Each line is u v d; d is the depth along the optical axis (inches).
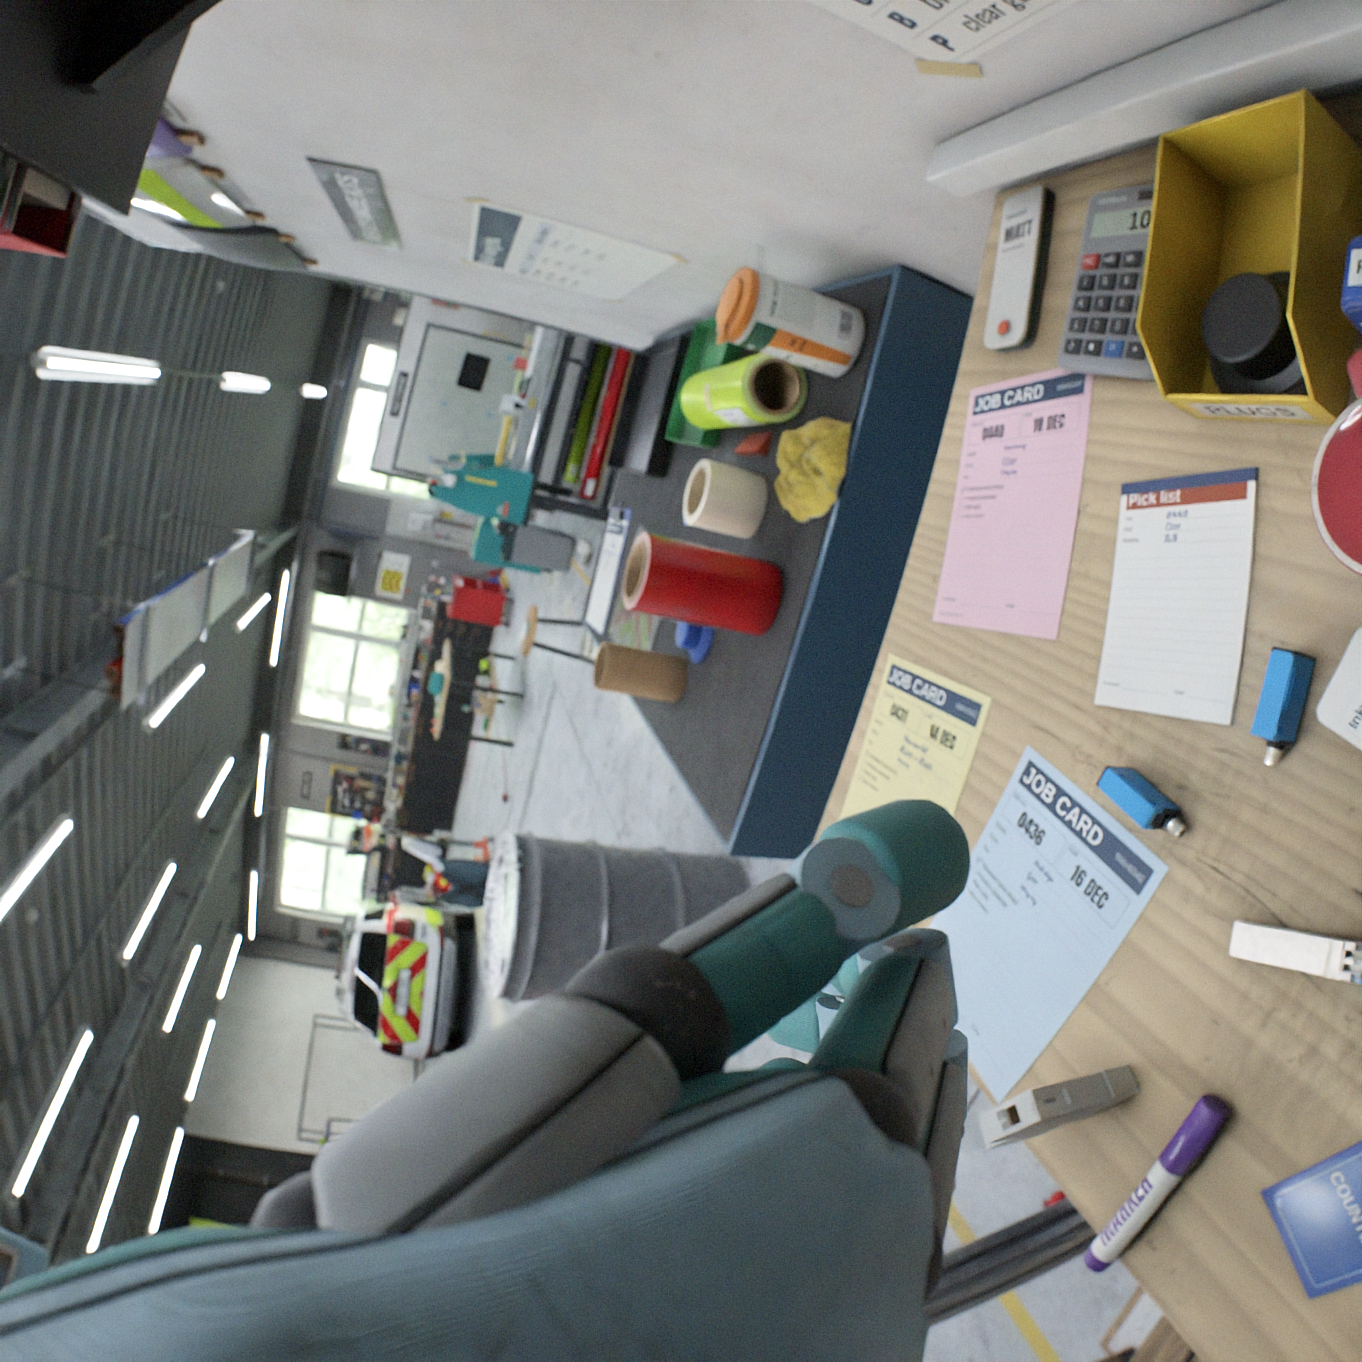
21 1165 116.45
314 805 496.47
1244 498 14.10
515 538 271.24
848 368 39.83
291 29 23.40
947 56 17.49
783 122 25.04
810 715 41.41
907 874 4.12
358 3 21.12
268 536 409.65
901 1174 2.50
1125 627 17.01
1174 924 13.62
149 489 217.40
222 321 248.31
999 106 19.16
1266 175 13.38
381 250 66.91
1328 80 10.12
